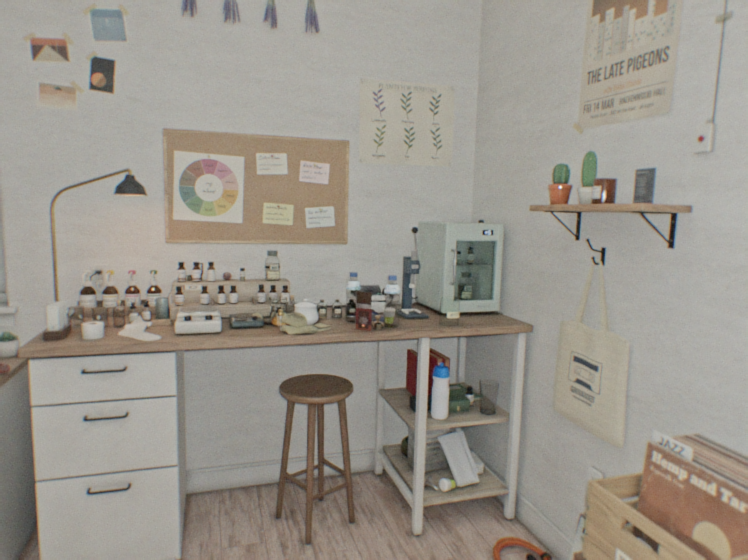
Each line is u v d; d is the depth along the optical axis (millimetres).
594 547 1351
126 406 1792
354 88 2492
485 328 2140
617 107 1766
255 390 2536
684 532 1266
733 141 1380
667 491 1319
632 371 1721
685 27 1514
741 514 1139
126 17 2175
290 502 2438
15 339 2152
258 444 2575
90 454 1778
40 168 2153
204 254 2386
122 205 2261
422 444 2157
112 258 2276
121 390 1781
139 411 1807
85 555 1815
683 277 1531
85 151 2193
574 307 1991
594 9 1865
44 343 1721
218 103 2323
